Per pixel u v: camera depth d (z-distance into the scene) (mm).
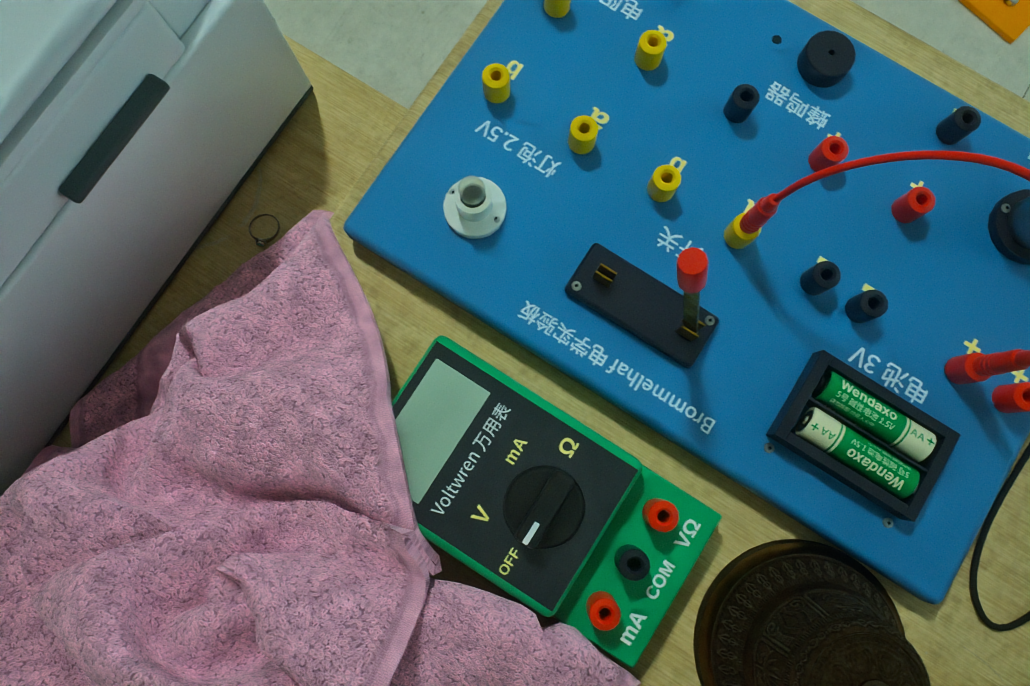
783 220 316
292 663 250
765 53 330
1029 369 306
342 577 272
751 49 330
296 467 288
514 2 333
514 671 263
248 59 388
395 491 274
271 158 463
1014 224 306
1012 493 314
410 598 266
